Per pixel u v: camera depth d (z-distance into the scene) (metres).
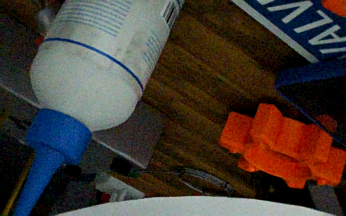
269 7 0.258
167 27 0.255
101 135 0.403
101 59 0.228
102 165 0.458
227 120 0.372
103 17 0.234
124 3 0.238
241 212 0.059
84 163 0.475
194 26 0.303
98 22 0.233
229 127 0.370
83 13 0.236
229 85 0.351
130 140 0.415
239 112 0.380
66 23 0.236
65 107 0.232
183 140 0.473
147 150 0.421
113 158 0.425
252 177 0.492
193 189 0.600
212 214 0.058
